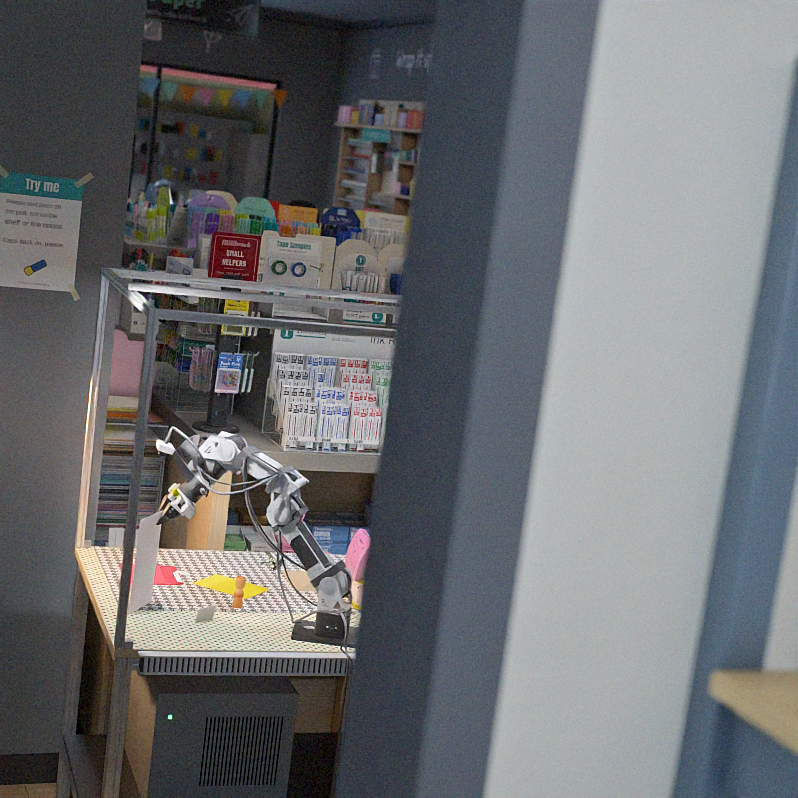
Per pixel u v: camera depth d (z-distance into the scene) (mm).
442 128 1119
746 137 1086
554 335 1060
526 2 1000
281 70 13511
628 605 1132
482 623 1084
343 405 4211
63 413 3970
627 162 1054
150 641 3258
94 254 3915
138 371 4652
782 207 1080
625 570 1124
